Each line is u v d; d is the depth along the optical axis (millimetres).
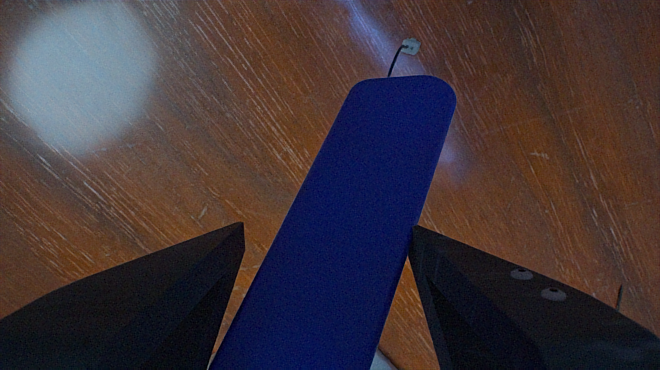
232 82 317
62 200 328
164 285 92
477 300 94
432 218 394
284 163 348
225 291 129
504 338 83
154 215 346
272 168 348
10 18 277
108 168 325
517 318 80
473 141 371
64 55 291
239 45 308
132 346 77
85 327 73
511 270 103
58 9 280
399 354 452
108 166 325
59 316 76
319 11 309
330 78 329
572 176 403
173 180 338
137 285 91
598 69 365
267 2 301
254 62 315
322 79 328
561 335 74
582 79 366
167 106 316
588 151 396
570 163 397
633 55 366
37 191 322
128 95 308
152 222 348
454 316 119
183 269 101
